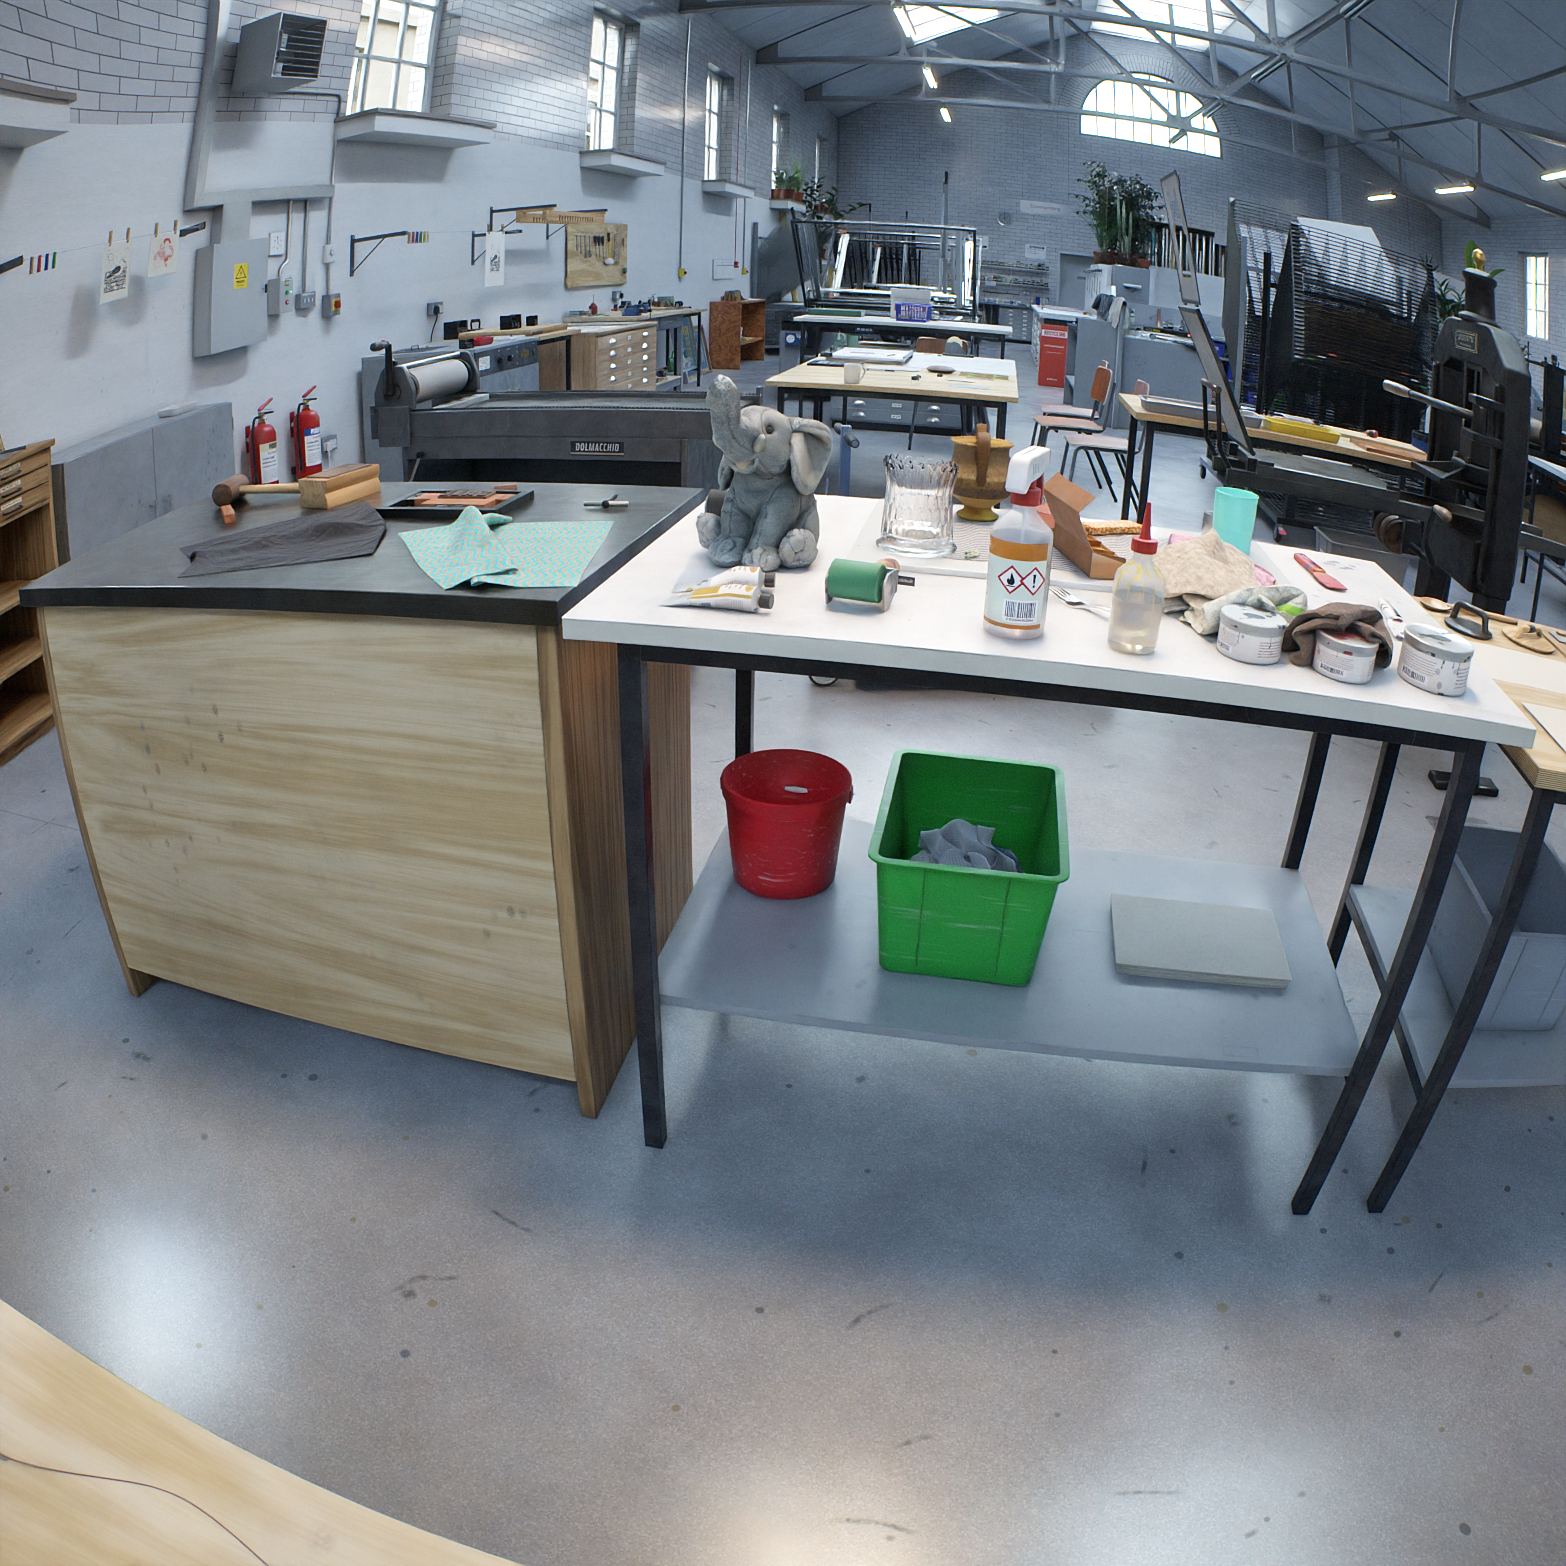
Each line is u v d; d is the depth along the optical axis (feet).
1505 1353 3.795
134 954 6.183
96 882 5.983
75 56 8.599
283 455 16.664
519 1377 4.218
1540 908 5.346
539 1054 5.668
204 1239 4.653
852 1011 5.189
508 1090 5.972
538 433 10.480
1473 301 8.438
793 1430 4.045
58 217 9.395
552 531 5.431
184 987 6.552
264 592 4.662
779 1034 6.517
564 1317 4.565
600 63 27.000
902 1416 4.110
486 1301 4.606
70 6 8.333
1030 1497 3.650
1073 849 6.601
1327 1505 3.281
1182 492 22.447
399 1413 3.924
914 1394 4.220
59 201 9.285
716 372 40.813
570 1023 5.520
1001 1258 4.947
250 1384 3.873
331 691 4.936
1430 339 16.870
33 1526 0.898
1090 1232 5.072
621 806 5.740
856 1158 5.594
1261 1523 3.283
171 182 11.499
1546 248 39.019
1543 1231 4.487
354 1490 3.459
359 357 18.351
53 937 6.867
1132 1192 5.307
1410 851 8.544
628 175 29.936
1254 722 3.988
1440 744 3.837
